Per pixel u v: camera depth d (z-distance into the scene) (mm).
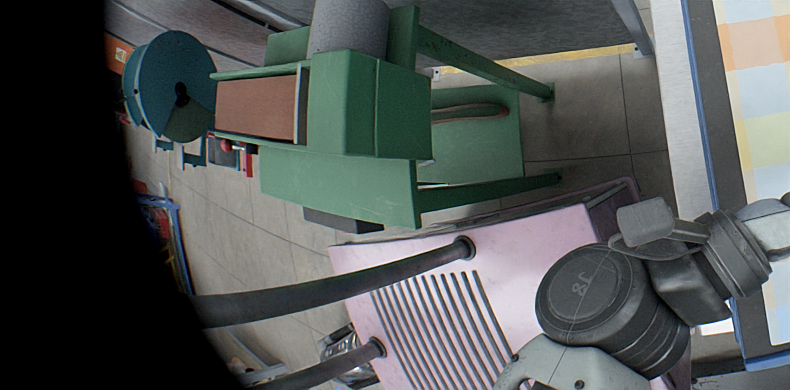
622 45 1294
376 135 336
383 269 295
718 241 192
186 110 248
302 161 407
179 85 235
